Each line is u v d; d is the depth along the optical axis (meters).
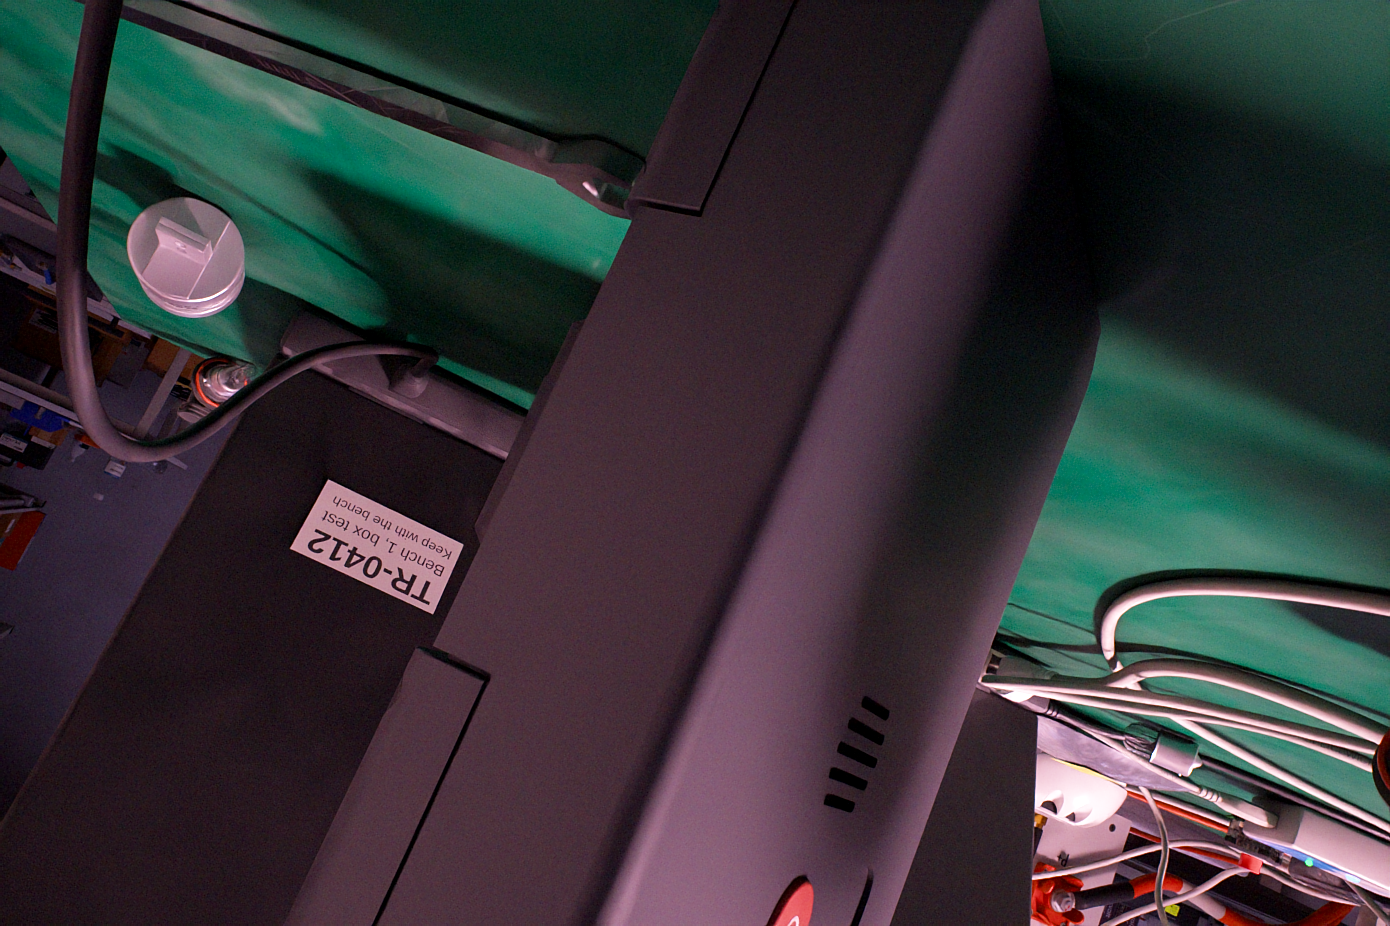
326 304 0.392
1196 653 0.347
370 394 0.407
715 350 0.095
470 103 0.183
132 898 0.311
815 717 0.107
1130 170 0.127
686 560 0.090
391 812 0.092
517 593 0.095
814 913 0.125
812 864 0.120
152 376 6.956
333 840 0.094
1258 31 0.101
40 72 0.269
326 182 0.257
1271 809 0.589
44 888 0.303
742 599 0.088
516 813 0.088
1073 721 0.538
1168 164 0.123
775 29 0.105
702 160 0.103
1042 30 0.108
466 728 0.093
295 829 0.336
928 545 0.122
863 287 0.093
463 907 0.087
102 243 0.466
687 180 0.103
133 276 0.518
